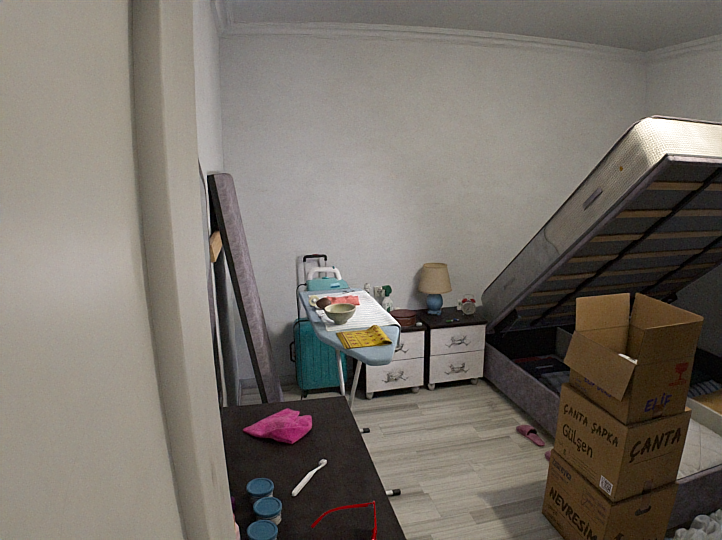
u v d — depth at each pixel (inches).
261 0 102.13
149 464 8.15
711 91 120.95
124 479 6.73
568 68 140.38
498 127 139.69
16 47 4.10
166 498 9.03
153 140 8.70
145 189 8.85
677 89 133.62
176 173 9.68
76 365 5.47
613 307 75.70
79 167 5.85
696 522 70.15
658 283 123.22
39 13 4.52
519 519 81.78
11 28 3.96
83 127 5.98
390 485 94.19
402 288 143.55
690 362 62.33
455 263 145.30
